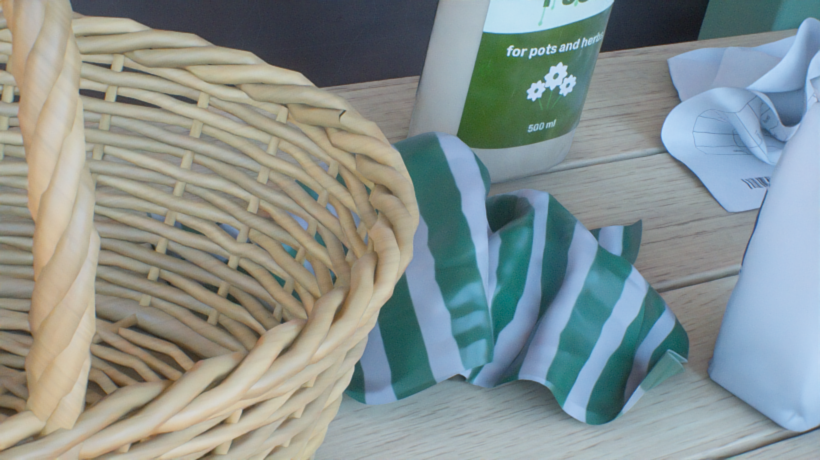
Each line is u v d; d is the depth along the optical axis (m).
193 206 0.664
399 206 0.575
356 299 0.527
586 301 0.698
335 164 0.631
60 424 0.449
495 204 0.743
